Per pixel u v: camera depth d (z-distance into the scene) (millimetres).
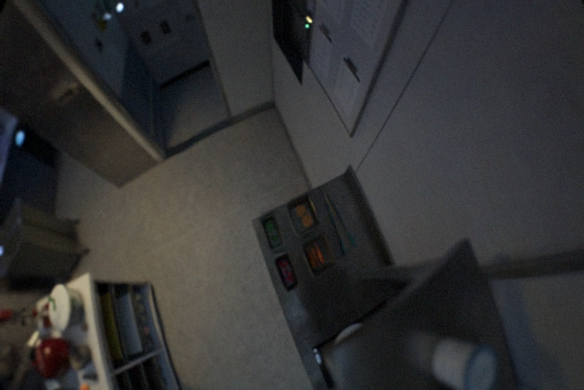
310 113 1361
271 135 2261
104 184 2028
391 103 607
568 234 189
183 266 1809
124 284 1334
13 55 500
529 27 171
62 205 1910
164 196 2012
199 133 2252
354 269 974
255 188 2070
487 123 319
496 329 260
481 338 257
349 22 615
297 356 1616
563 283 202
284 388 1523
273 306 1745
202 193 2036
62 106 956
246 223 1961
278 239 1012
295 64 1409
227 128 2279
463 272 295
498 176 326
